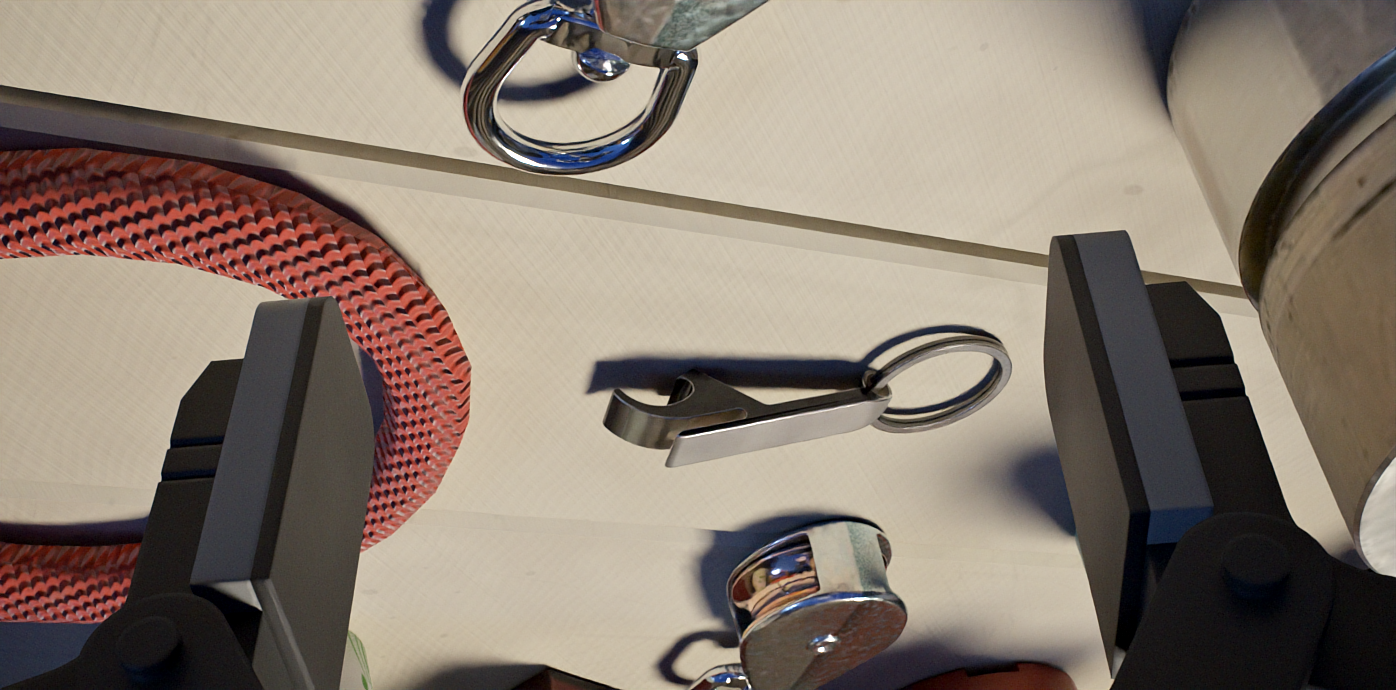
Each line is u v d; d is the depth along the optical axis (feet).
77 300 0.973
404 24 0.852
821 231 1.056
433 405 1.026
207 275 0.975
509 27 0.813
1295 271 0.843
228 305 1.000
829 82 0.939
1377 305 0.785
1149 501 0.461
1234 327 1.213
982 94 0.969
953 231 1.068
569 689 1.474
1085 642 1.630
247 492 0.493
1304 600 0.429
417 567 1.292
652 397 1.156
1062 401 0.556
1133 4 0.931
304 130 0.899
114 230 0.858
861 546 1.326
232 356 1.040
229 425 0.513
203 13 0.824
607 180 0.973
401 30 0.854
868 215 1.040
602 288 1.049
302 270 0.908
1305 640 0.421
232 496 0.492
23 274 0.948
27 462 1.091
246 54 0.849
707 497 1.277
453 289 1.024
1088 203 1.069
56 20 0.812
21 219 0.843
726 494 1.279
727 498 1.284
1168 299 0.535
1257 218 0.890
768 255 1.051
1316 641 0.420
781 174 0.995
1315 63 0.834
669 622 1.442
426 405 1.024
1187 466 0.468
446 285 1.020
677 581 1.384
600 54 0.830
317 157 0.923
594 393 1.140
